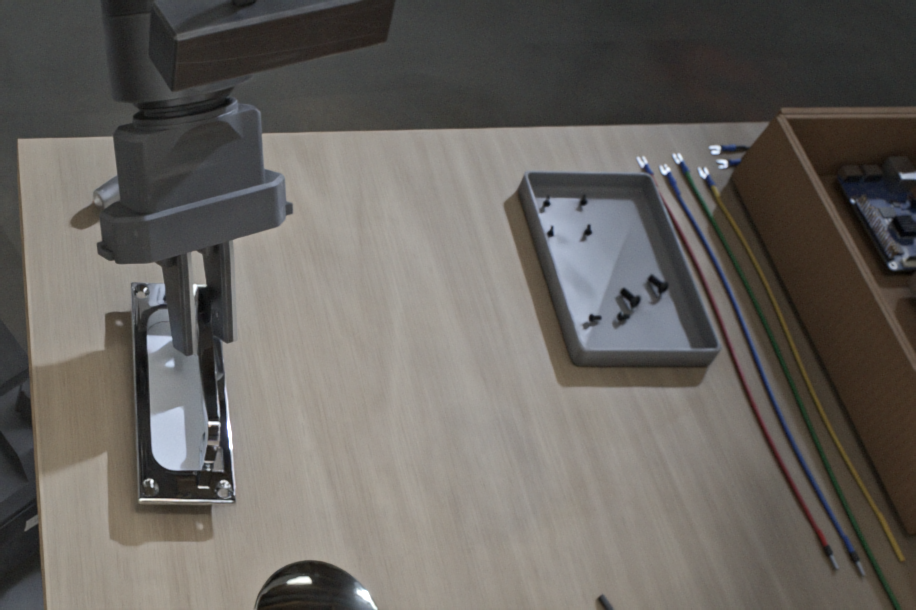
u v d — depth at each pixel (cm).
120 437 68.5
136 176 63.3
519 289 77.4
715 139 87.2
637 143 86.2
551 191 82.3
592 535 67.5
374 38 53.8
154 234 63.5
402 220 80.0
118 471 67.2
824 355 75.3
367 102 202.7
